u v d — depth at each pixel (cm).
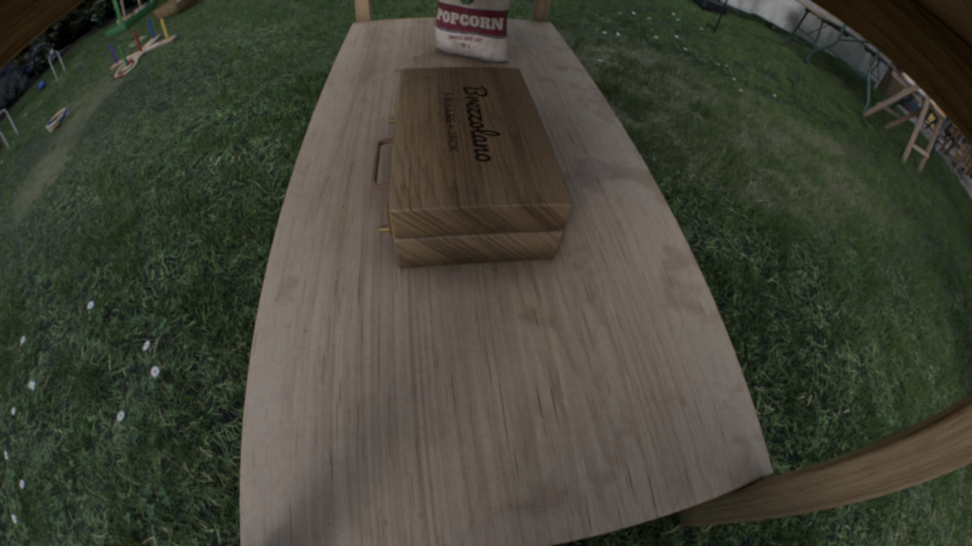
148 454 40.0
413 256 41.5
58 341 44.7
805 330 63.9
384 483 30.8
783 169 94.0
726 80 128.8
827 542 40.8
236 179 70.8
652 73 117.0
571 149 58.1
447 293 41.9
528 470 32.8
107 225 61.3
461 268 43.8
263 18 129.2
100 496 32.7
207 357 50.0
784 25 220.2
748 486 32.5
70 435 36.2
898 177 121.4
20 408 34.6
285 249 43.0
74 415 38.9
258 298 56.5
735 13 243.5
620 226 50.0
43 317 46.2
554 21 135.5
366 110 59.7
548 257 45.2
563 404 36.4
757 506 30.1
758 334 62.2
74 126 86.5
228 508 38.6
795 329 62.9
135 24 162.8
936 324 71.6
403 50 74.2
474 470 32.3
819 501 22.3
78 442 36.8
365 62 70.2
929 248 95.7
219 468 41.7
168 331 48.3
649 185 55.6
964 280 90.1
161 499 37.0
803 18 193.9
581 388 37.5
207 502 38.8
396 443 32.9
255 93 90.7
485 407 35.6
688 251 49.1
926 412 54.5
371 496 30.1
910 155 159.4
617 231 49.4
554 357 39.0
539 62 75.4
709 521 37.7
